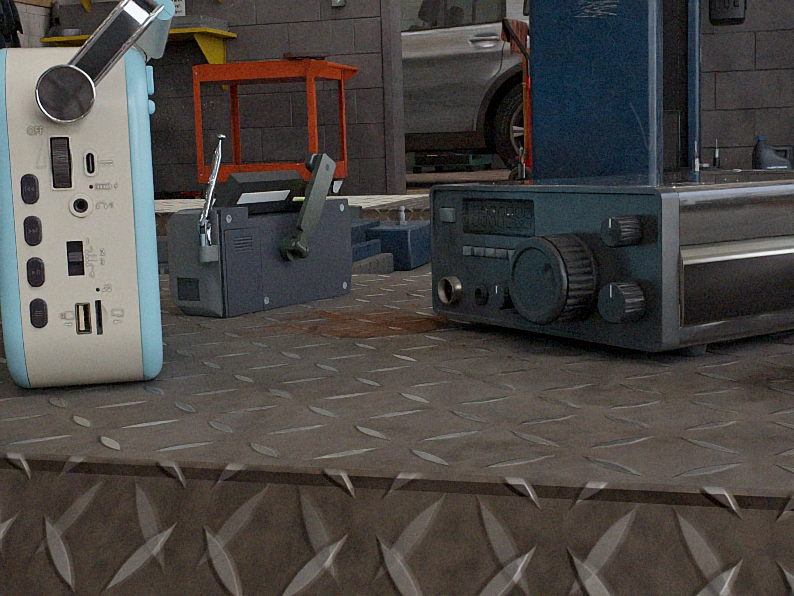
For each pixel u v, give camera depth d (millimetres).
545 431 440
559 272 574
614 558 362
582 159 2902
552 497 377
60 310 523
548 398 497
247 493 405
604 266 582
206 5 6956
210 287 769
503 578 367
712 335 570
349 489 396
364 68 6735
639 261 562
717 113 6224
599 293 566
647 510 367
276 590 383
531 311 596
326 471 399
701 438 423
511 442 426
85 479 424
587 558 364
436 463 401
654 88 2840
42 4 10961
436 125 7944
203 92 7033
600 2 2842
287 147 6929
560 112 2903
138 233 526
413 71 7928
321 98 6831
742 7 5646
